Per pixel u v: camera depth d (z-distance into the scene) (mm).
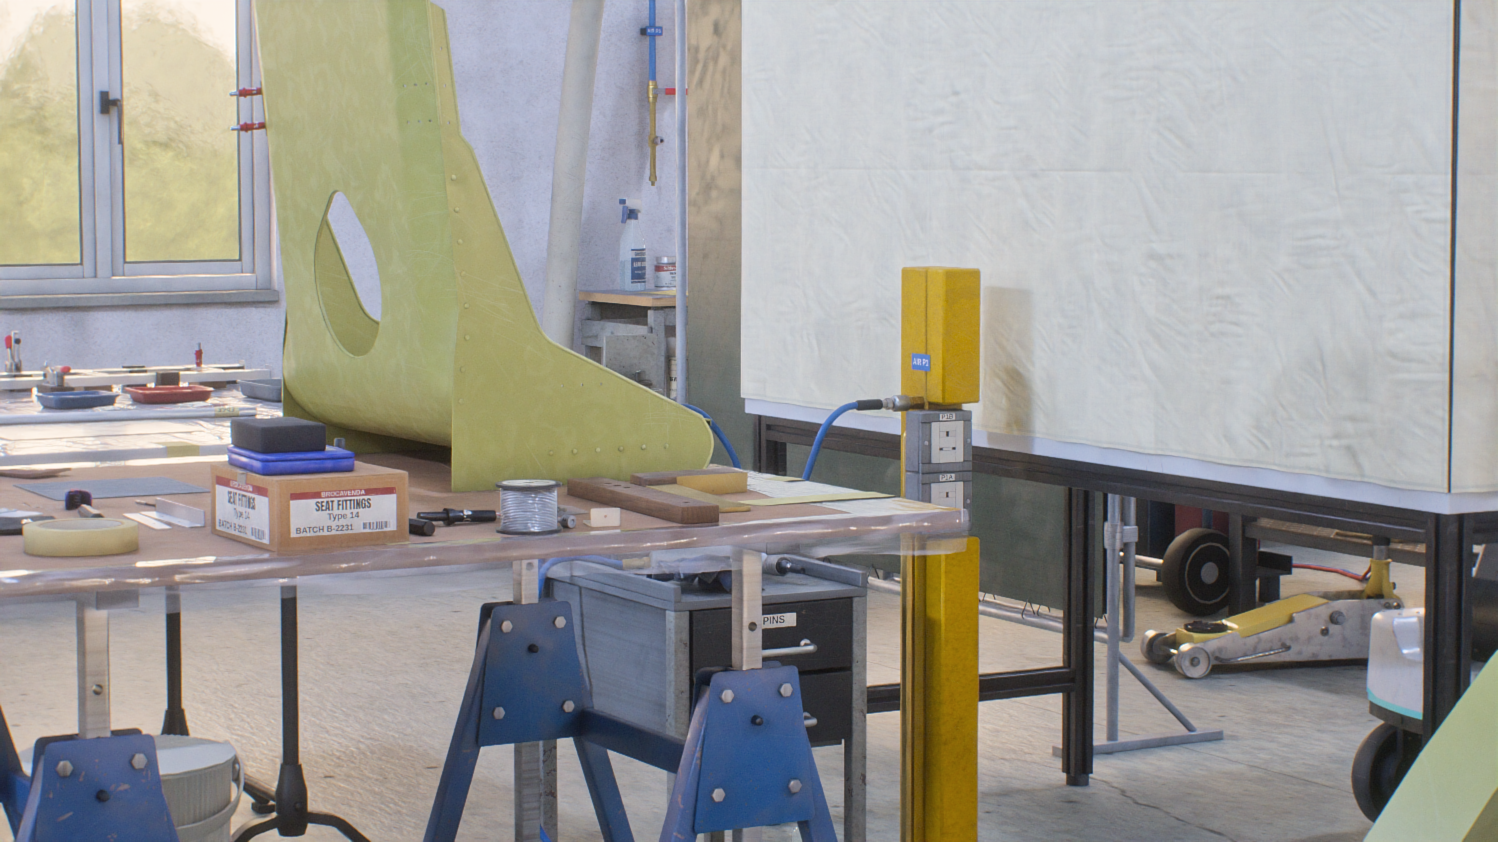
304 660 7160
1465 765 995
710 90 7378
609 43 8772
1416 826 997
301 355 3712
